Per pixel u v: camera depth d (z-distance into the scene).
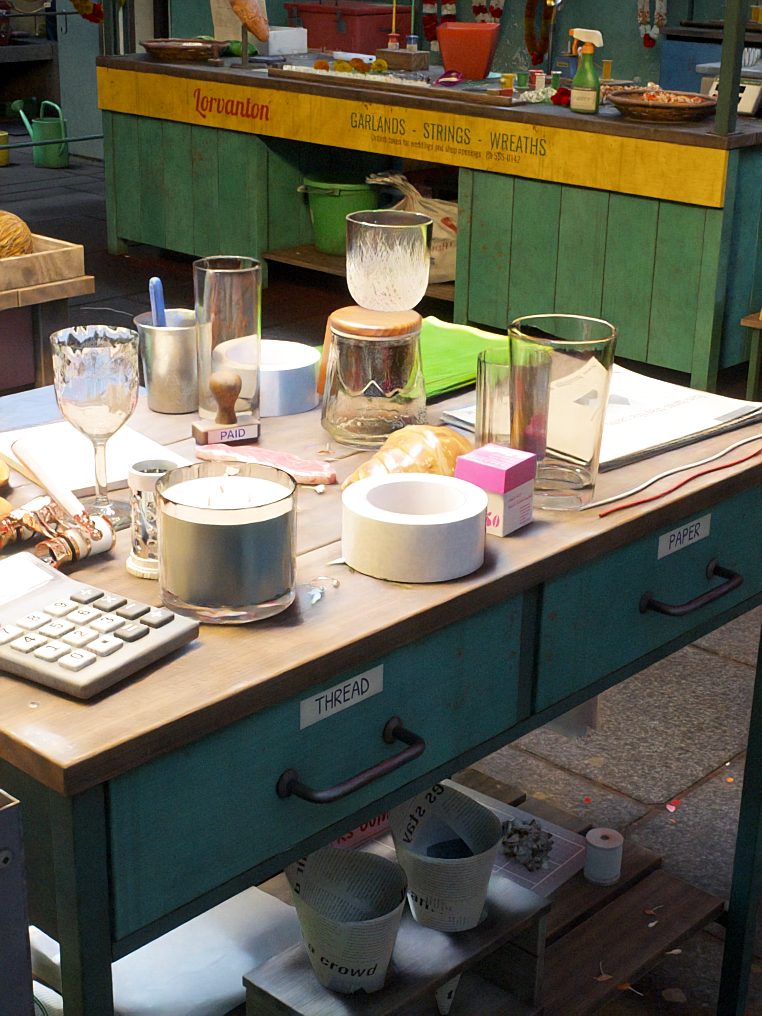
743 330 4.520
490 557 1.275
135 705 1.032
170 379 1.588
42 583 1.158
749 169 4.320
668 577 1.468
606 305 4.582
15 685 1.055
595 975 1.682
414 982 1.451
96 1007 1.062
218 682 1.065
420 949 1.496
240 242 5.573
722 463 1.498
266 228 5.528
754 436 1.565
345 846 1.882
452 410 1.599
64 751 0.976
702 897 1.817
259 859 1.143
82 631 1.083
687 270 4.369
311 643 1.123
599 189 4.499
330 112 5.096
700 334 4.385
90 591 1.145
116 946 1.062
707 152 4.210
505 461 1.310
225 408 1.505
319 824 1.183
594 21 7.363
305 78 5.179
